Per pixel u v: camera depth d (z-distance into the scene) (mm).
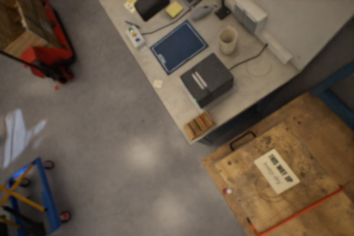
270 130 573
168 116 1822
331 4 451
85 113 2119
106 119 2020
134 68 2057
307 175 522
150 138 1827
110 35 2261
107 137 1969
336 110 653
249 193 553
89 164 1962
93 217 1822
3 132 2435
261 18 678
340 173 647
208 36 860
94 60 2249
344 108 626
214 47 840
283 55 707
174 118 823
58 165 2073
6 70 2690
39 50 1920
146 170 1769
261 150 569
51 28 2239
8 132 2409
